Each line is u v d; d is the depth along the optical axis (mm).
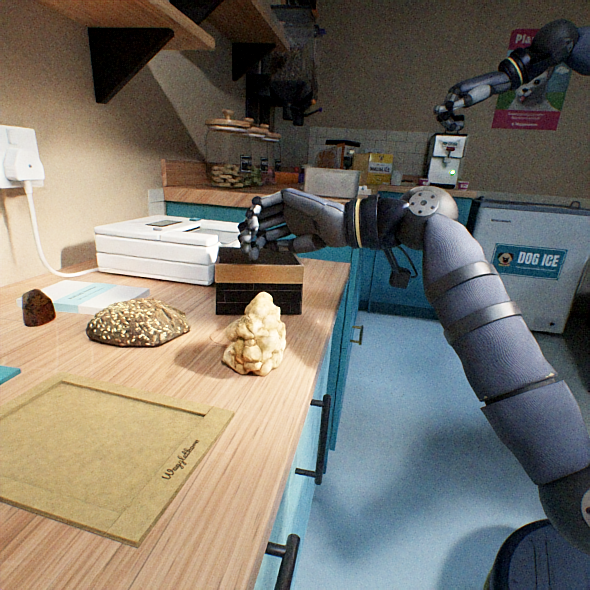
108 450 286
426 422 1579
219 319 541
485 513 1169
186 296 623
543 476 311
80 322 502
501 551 774
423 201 404
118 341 435
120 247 678
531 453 317
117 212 871
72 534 224
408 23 2556
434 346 2288
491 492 1248
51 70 655
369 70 2694
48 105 659
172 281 694
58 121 683
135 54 717
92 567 207
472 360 357
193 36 727
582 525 285
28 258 660
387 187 2397
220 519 239
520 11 2418
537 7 2394
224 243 697
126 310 452
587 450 296
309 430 713
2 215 604
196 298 617
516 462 1389
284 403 360
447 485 1265
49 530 225
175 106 1050
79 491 250
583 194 2691
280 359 411
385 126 2795
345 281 782
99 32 716
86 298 552
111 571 205
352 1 2576
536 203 2684
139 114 902
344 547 1034
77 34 698
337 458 1350
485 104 2625
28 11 601
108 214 843
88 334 447
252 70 1552
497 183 2776
